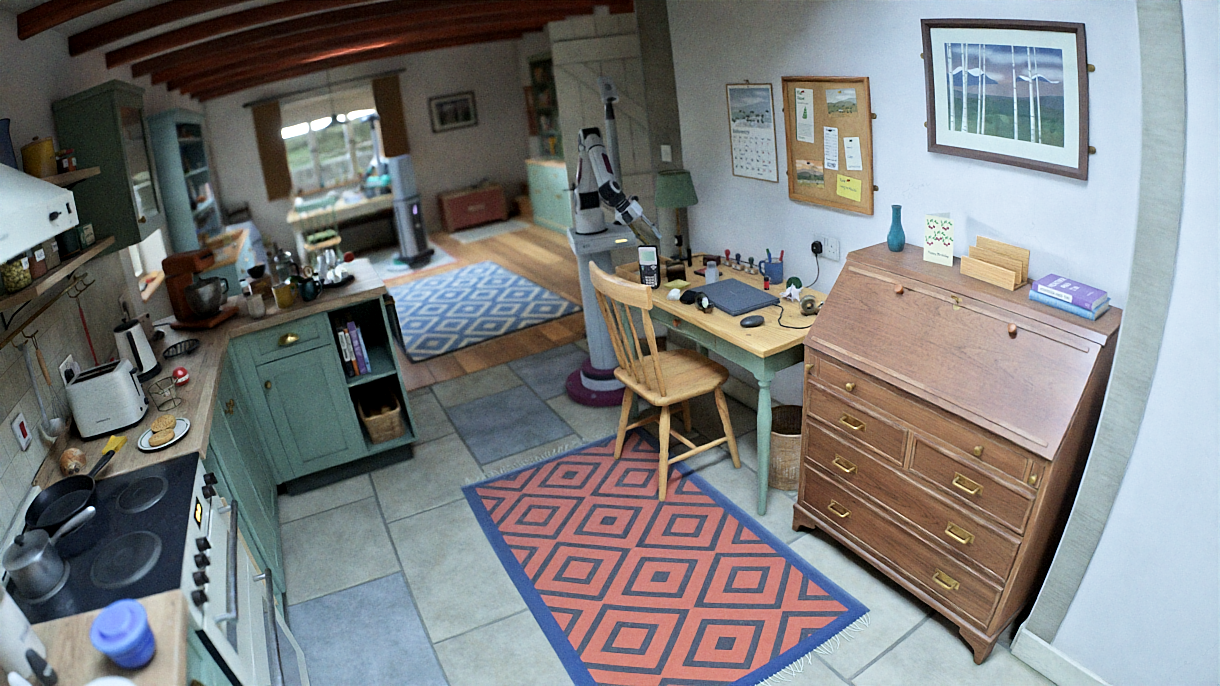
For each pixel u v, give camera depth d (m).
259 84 6.188
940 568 1.609
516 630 1.958
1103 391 1.301
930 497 1.606
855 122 2.045
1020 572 1.361
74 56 1.942
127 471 1.351
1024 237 1.573
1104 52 1.130
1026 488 1.287
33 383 1.254
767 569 2.084
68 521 0.965
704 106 2.811
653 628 1.904
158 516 1.161
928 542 1.641
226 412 2.022
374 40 5.505
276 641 1.307
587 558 2.262
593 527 2.429
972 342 1.490
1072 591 1.276
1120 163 1.204
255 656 1.233
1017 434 1.291
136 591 0.922
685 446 2.902
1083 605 1.242
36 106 1.565
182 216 3.768
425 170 7.863
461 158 8.036
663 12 2.834
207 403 1.703
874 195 2.087
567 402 3.427
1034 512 1.270
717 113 2.744
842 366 1.833
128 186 2.013
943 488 1.549
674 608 1.977
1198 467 0.904
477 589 2.158
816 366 1.946
